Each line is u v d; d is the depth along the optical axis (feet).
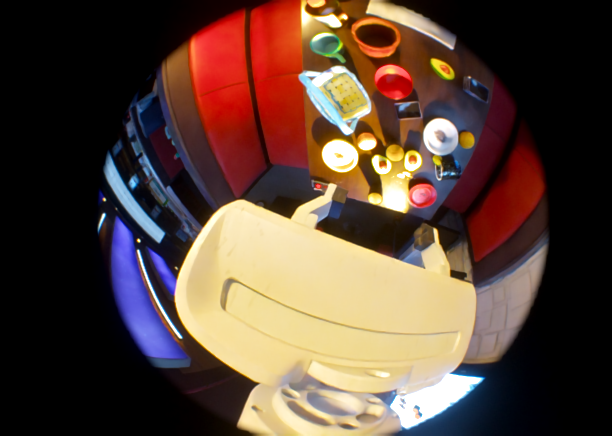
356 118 1.203
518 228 0.729
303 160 3.373
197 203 6.440
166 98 0.522
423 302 0.181
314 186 2.590
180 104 0.829
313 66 1.039
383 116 1.346
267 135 3.039
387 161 1.725
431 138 1.236
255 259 0.185
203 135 1.559
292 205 6.987
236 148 2.313
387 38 0.478
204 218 7.220
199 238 0.169
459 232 2.888
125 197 4.585
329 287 0.183
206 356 2.978
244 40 0.817
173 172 3.999
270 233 0.211
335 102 1.336
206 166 1.882
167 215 13.065
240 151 2.448
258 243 0.199
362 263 0.209
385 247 5.531
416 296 0.187
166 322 2.730
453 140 1.083
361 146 1.683
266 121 2.715
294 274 0.185
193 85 0.805
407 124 1.298
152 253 6.825
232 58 0.981
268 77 1.802
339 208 0.326
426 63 0.567
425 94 0.897
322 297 0.174
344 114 1.410
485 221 1.691
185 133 1.204
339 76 1.063
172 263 12.824
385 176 2.010
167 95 0.503
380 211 5.879
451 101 0.774
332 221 7.582
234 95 1.620
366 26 0.344
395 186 2.073
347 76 1.049
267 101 2.286
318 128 1.759
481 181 1.815
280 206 6.957
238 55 1.022
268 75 1.760
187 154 1.406
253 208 0.232
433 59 0.444
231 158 2.292
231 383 2.177
